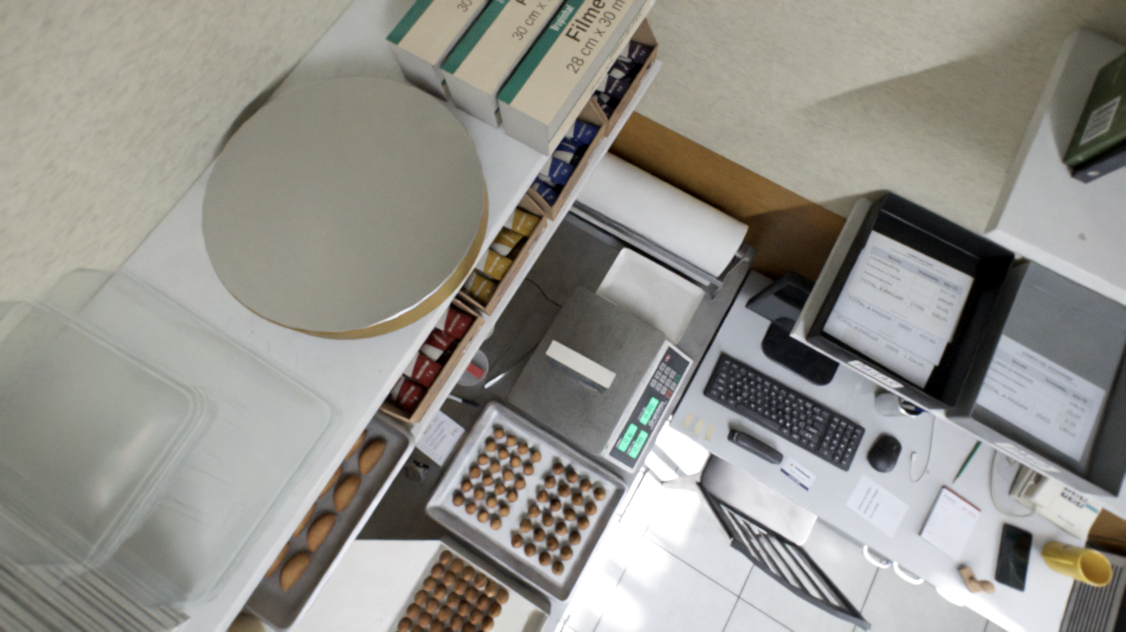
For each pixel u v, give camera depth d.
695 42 0.848
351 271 0.396
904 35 0.654
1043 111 0.522
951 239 0.916
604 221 1.219
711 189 1.215
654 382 1.143
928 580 1.220
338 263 0.398
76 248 0.395
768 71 0.819
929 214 0.891
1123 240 0.483
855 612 1.133
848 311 0.891
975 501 1.266
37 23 0.309
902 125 0.774
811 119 0.859
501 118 0.462
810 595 1.135
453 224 0.407
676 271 1.294
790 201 1.090
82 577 0.332
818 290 0.907
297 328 0.385
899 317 0.888
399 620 1.086
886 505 1.263
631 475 1.166
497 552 1.106
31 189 0.349
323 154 0.423
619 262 1.242
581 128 0.807
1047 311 0.895
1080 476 0.824
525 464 1.168
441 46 0.427
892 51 0.681
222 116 0.446
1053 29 0.563
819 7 0.682
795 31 0.731
